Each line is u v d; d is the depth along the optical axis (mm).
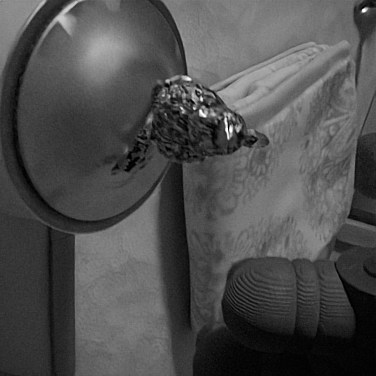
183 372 424
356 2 521
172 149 157
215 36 354
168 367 404
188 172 333
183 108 151
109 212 200
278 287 78
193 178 331
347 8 512
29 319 282
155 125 160
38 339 291
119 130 176
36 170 169
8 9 167
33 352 290
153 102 182
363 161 549
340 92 437
